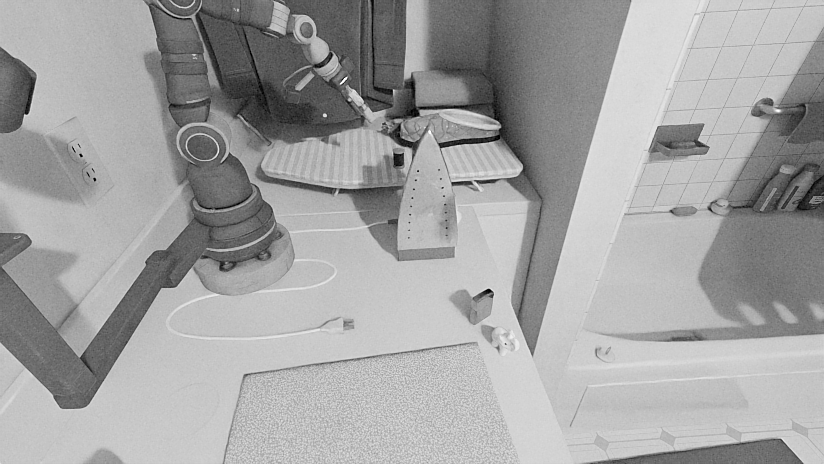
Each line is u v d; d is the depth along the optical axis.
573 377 1.136
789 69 1.419
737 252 1.803
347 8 0.902
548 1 0.834
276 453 0.463
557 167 0.833
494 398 0.511
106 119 0.629
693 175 1.652
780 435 1.351
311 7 0.904
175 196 0.786
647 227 1.702
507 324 0.617
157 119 0.768
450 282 0.696
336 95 1.013
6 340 0.326
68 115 0.556
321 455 0.460
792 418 1.394
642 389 1.206
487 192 0.950
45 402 0.475
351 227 0.841
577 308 0.951
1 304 0.308
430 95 1.084
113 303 0.594
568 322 0.980
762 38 1.348
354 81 0.992
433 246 0.713
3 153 0.461
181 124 0.553
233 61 0.950
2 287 0.309
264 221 0.664
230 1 0.536
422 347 0.584
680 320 1.655
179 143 0.560
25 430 0.450
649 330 1.615
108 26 0.650
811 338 1.190
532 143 0.965
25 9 0.503
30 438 0.455
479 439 0.470
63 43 0.557
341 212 0.893
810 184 1.650
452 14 1.235
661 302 1.738
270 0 0.578
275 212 0.895
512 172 0.886
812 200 1.704
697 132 1.521
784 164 1.634
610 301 1.746
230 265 0.660
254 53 0.941
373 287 0.690
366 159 0.942
